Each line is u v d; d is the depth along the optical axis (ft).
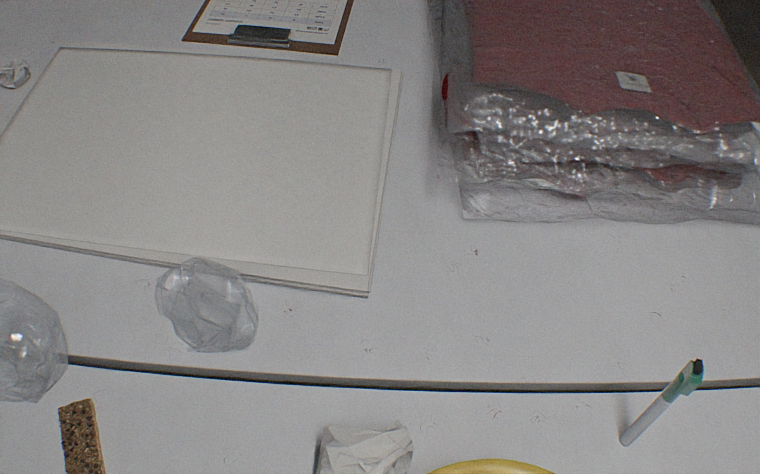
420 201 2.346
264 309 2.029
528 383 1.897
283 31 2.956
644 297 2.102
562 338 1.993
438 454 1.740
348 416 1.807
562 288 2.119
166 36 2.969
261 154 2.409
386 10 3.162
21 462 1.643
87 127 2.480
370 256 2.125
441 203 2.344
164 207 2.225
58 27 3.024
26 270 2.076
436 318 2.031
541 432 1.786
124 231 2.149
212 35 2.959
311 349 1.944
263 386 1.857
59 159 2.360
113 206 2.219
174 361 1.894
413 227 2.267
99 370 1.856
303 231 2.180
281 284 2.082
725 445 1.744
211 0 3.160
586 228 2.292
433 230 2.261
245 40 2.904
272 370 1.892
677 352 1.962
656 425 1.796
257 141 2.453
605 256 2.212
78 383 1.823
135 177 2.312
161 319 1.986
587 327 2.021
